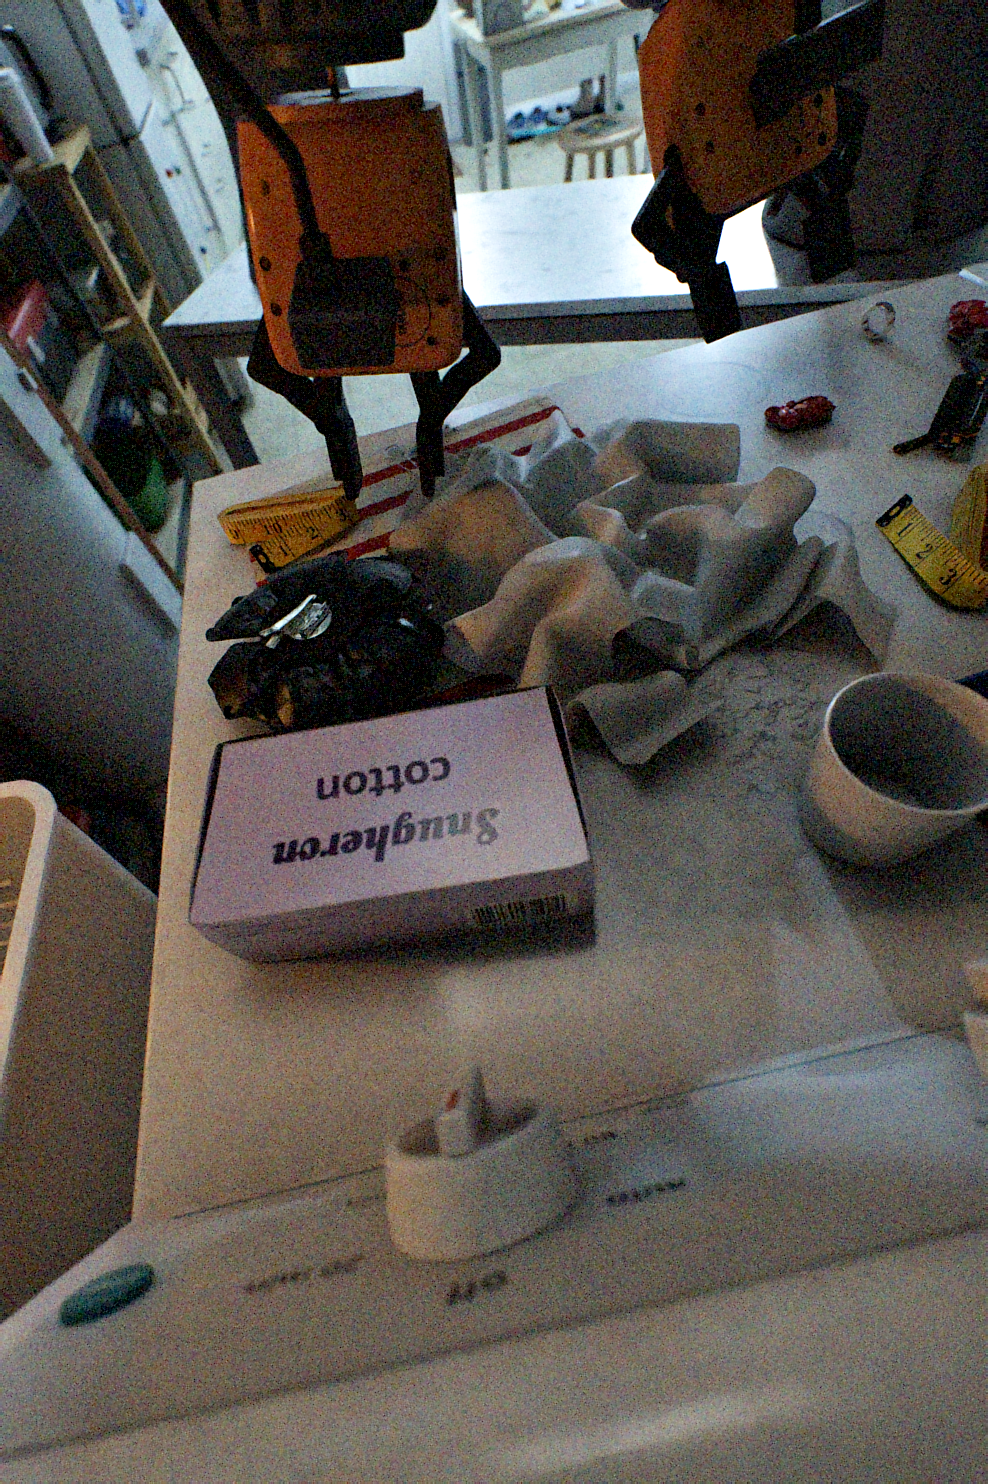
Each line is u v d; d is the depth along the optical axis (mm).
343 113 249
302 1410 119
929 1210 128
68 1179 398
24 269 2076
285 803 280
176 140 2386
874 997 255
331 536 465
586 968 279
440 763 278
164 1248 210
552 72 3829
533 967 283
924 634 344
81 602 1186
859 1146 161
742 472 441
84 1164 415
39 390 1146
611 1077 255
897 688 263
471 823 260
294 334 267
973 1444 97
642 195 868
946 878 275
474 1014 276
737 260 723
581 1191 175
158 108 2238
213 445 2426
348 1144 257
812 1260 122
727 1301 119
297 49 240
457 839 257
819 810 273
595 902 294
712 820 306
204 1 233
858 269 668
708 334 430
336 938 281
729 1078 239
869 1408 101
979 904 267
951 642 339
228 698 350
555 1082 257
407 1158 171
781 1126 184
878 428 442
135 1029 505
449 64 3708
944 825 235
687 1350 112
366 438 544
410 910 261
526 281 782
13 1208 352
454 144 3969
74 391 1701
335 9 223
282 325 317
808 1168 157
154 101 2207
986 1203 126
